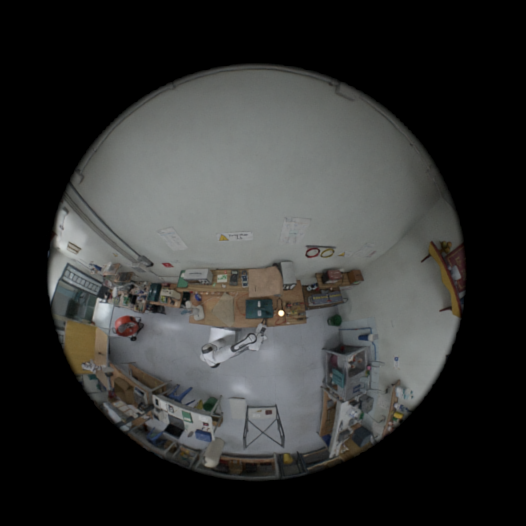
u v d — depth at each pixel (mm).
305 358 1709
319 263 1242
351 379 841
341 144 217
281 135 246
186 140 218
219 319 1417
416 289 460
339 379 937
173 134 170
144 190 358
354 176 340
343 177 369
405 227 494
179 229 708
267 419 1036
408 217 388
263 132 238
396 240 694
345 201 503
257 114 164
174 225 663
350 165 295
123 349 1393
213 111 131
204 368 1601
